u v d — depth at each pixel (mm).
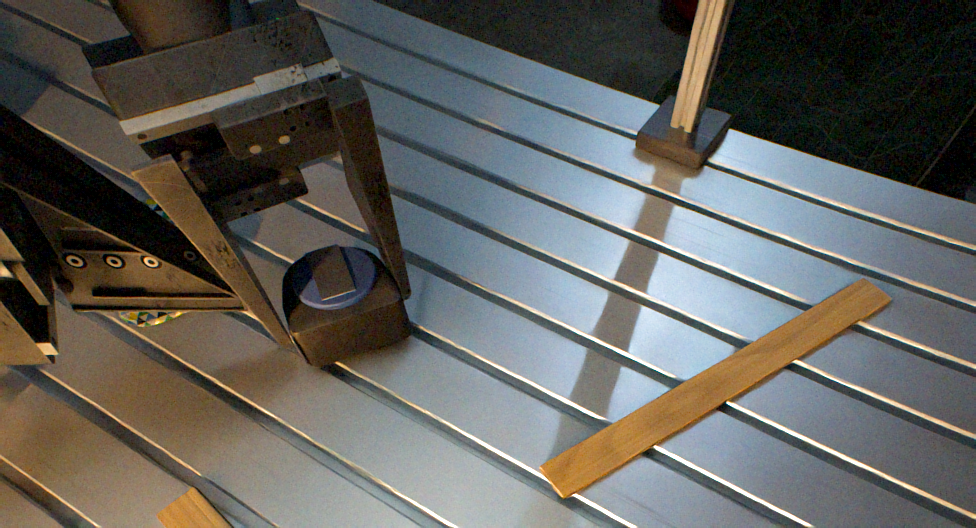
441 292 350
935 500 281
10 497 289
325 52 230
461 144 417
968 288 343
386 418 307
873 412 304
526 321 338
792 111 1392
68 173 224
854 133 1329
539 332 334
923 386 311
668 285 349
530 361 324
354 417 308
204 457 298
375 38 487
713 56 359
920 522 275
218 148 254
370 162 255
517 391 314
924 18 1362
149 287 262
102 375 324
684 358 323
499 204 386
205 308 282
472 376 320
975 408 304
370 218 282
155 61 216
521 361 324
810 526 275
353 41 479
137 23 225
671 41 1792
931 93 1241
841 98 1394
